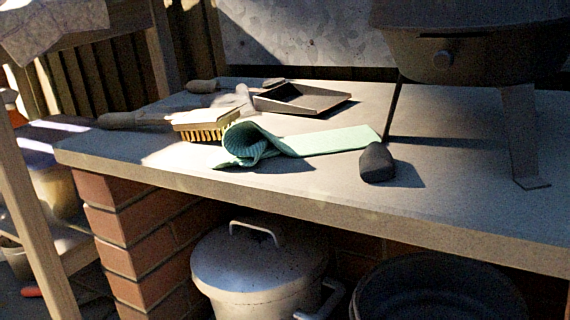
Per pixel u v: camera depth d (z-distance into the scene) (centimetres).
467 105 75.7
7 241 139.2
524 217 44.7
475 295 79.9
